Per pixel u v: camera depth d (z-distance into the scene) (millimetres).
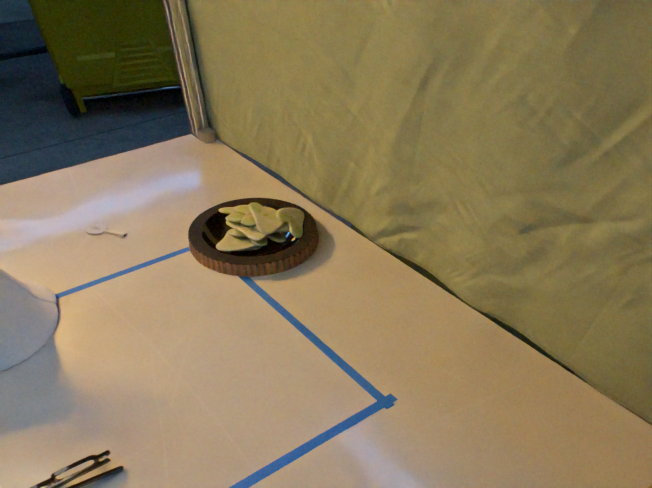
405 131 730
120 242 931
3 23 4384
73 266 884
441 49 623
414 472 611
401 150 755
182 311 804
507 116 600
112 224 971
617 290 604
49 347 753
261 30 885
